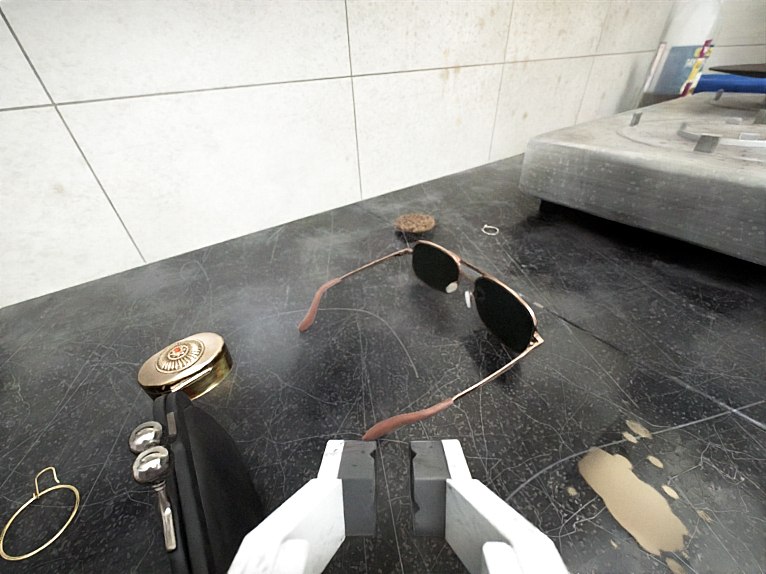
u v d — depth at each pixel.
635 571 0.128
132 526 0.150
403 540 0.140
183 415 0.119
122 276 0.338
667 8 0.716
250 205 0.397
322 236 0.390
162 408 0.115
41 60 0.249
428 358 0.224
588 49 0.626
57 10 0.242
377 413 0.192
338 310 0.273
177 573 0.077
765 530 0.136
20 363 0.241
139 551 0.142
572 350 0.223
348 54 0.377
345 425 0.187
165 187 0.337
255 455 0.175
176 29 0.284
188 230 0.370
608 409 0.186
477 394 0.199
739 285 0.272
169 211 0.349
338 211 0.452
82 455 0.180
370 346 0.237
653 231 0.304
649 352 0.218
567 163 0.342
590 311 0.255
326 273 0.322
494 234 0.371
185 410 0.125
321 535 0.073
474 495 0.072
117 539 0.146
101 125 0.286
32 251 0.300
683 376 0.201
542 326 0.244
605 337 0.232
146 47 0.279
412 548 0.138
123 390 0.215
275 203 0.414
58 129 0.272
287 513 0.068
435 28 0.424
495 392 0.199
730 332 0.229
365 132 0.438
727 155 0.275
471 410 0.190
